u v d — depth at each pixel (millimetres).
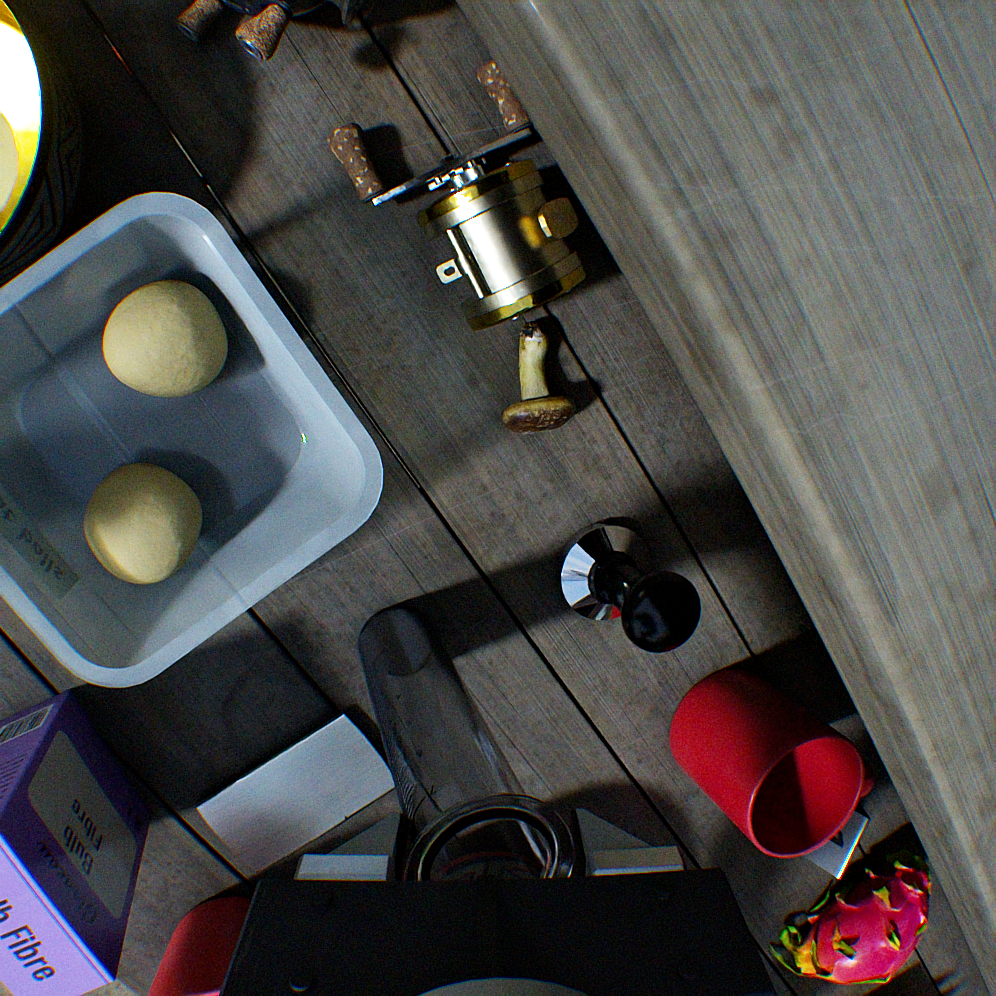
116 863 347
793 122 101
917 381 114
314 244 386
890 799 574
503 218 349
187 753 414
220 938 387
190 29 335
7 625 376
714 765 443
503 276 357
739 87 98
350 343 400
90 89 342
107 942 302
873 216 107
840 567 117
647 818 508
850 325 109
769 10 97
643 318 442
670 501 468
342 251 390
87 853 325
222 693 414
